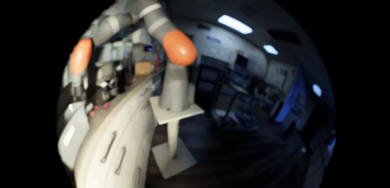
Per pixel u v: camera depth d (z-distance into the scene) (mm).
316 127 2000
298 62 1044
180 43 299
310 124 2906
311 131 2569
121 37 324
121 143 376
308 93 2013
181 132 1500
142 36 593
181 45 305
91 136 149
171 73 465
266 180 923
